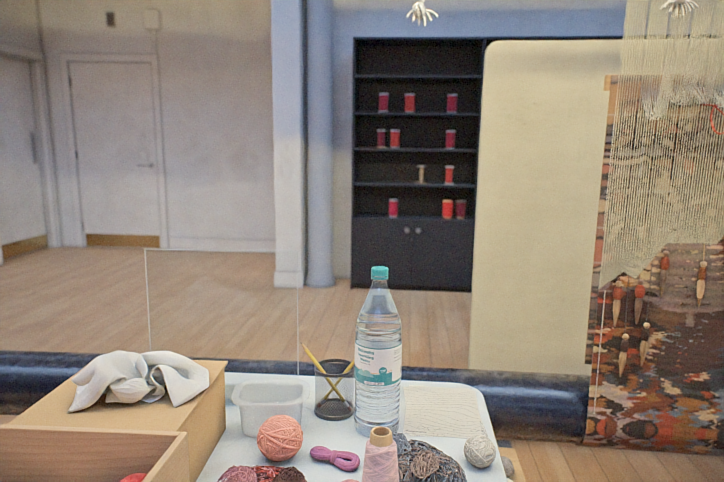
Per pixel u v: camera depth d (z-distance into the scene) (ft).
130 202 20.764
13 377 5.639
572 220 7.349
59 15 19.726
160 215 20.767
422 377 5.456
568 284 7.506
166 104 19.999
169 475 2.197
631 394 5.099
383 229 15.394
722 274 4.842
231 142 20.066
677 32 4.510
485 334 7.722
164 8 19.403
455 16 15.423
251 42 19.381
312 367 5.600
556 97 7.086
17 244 19.424
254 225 20.560
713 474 7.354
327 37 14.847
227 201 20.473
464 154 16.045
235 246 20.708
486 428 3.558
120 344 11.480
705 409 5.071
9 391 5.612
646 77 4.796
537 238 7.426
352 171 15.234
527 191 7.325
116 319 13.019
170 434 2.345
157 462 2.146
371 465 2.349
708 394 5.043
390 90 15.880
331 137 15.442
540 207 7.350
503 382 5.390
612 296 4.949
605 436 5.205
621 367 5.017
